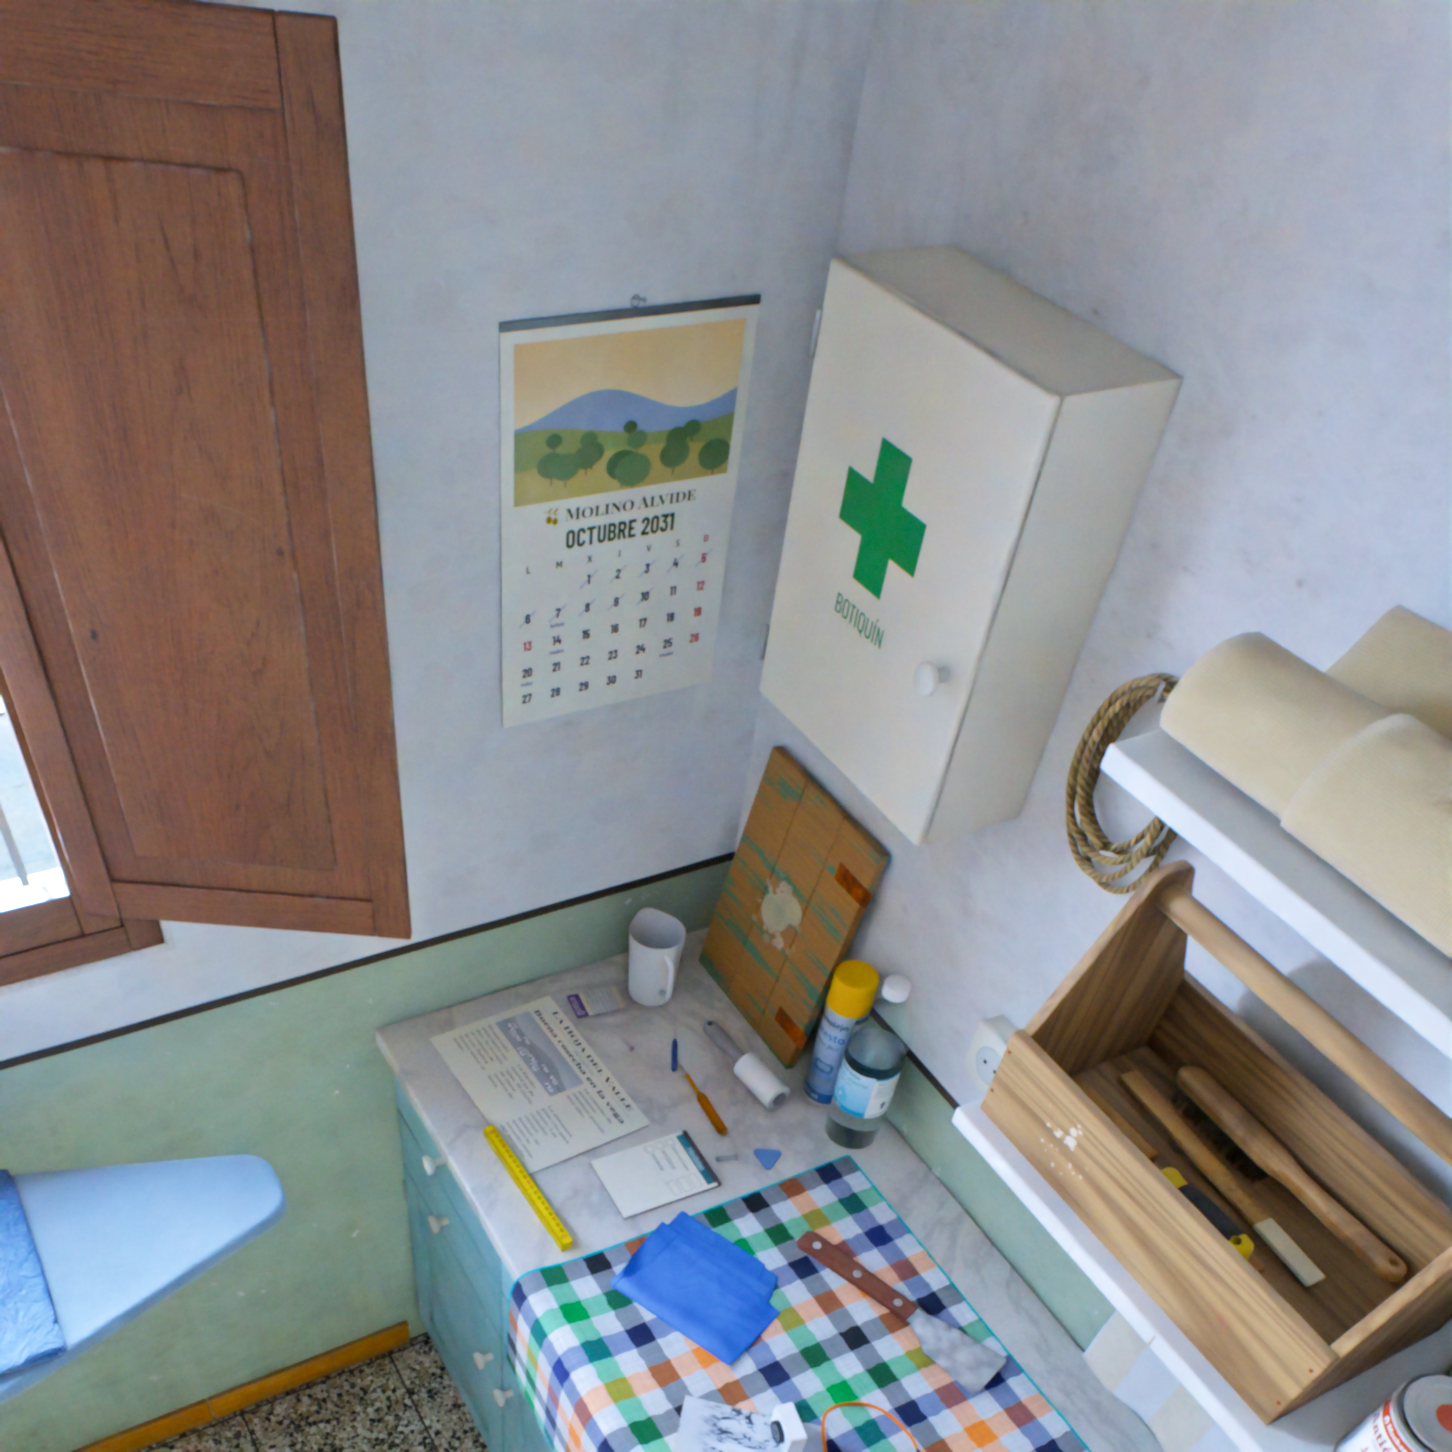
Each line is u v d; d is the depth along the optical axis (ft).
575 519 4.725
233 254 3.167
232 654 4.011
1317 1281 3.642
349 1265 7.572
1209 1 3.105
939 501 3.816
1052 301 3.777
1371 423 3.120
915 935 5.427
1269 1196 3.858
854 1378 5.220
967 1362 5.283
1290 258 3.149
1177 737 2.938
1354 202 2.982
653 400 4.533
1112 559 3.884
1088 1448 5.111
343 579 3.804
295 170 3.024
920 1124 5.895
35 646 4.000
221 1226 5.357
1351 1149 3.655
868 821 5.439
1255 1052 3.832
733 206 4.196
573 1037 6.232
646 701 5.527
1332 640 3.396
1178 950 3.807
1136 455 3.621
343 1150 6.766
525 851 5.829
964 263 3.910
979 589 3.799
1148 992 3.920
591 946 6.515
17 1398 6.995
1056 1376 5.306
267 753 4.290
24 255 3.180
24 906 4.835
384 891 4.735
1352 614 3.325
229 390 3.411
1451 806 2.515
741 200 4.194
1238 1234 3.495
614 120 3.848
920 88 3.927
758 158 4.124
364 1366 8.380
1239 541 3.527
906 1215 5.754
